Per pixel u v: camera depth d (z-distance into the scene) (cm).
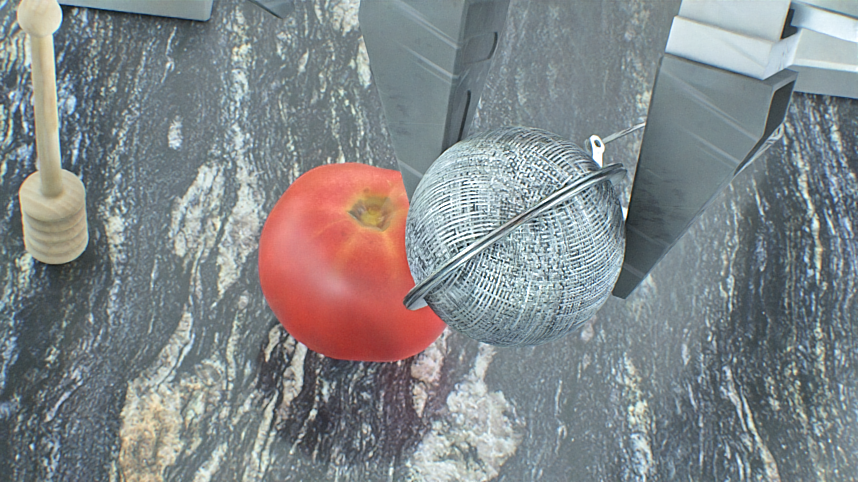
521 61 68.8
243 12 69.0
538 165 41.4
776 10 41.8
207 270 61.9
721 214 65.4
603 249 41.7
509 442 59.1
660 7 71.1
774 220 65.4
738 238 64.8
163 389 59.1
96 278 61.3
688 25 42.1
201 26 68.4
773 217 65.5
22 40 67.2
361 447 58.5
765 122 41.8
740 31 42.2
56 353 59.5
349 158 65.3
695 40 42.1
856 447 60.1
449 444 58.8
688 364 61.5
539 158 41.6
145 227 62.8
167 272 61.7
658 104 42.5
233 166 64.6
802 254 64.6
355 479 57.8
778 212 65.7
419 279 42.6
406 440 58.8
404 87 44.9
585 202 41.5
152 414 58.5
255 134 65.6
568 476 58.5
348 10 69.5
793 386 61.3
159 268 61.8
